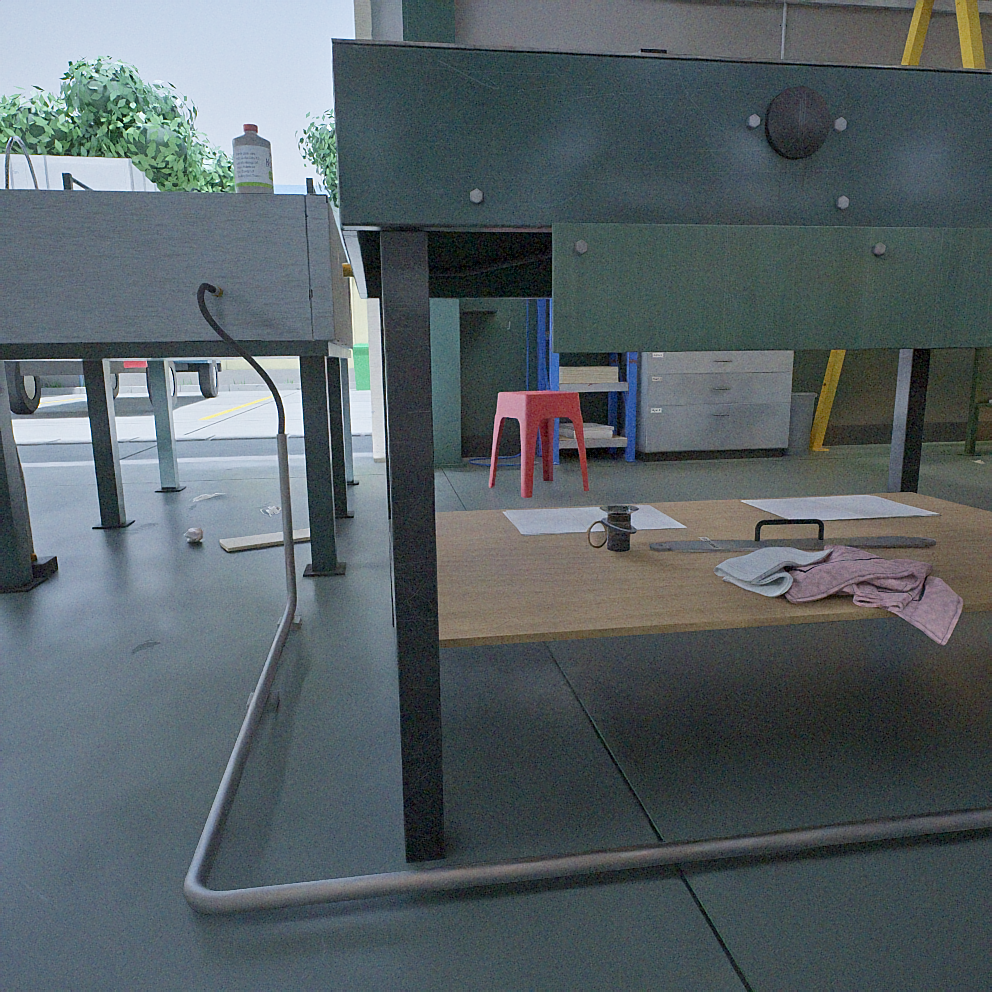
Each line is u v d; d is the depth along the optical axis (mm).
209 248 1957
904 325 867
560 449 4874
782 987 741
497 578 1192
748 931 814
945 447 4974
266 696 1330
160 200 1918
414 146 758
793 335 849
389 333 808
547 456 3800
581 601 1073
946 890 872
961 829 945
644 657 1561
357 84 740
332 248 2081
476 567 1256
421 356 818
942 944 793
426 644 881
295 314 2019
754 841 905
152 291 1956
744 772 1125
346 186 756
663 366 4328
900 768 1130
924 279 860
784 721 1280
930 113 831
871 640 1637
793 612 1015
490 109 762
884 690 1393
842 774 1116
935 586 1063
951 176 848
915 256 853
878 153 831
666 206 807
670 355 4322
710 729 1256
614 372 4479
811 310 847
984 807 962
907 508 1677
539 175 781
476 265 1556
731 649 1598
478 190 770
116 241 1921
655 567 1242
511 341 4697
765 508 1698
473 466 4387
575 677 1468
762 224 826
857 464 4259
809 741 1213
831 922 825
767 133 805
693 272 819
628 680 1451
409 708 892
